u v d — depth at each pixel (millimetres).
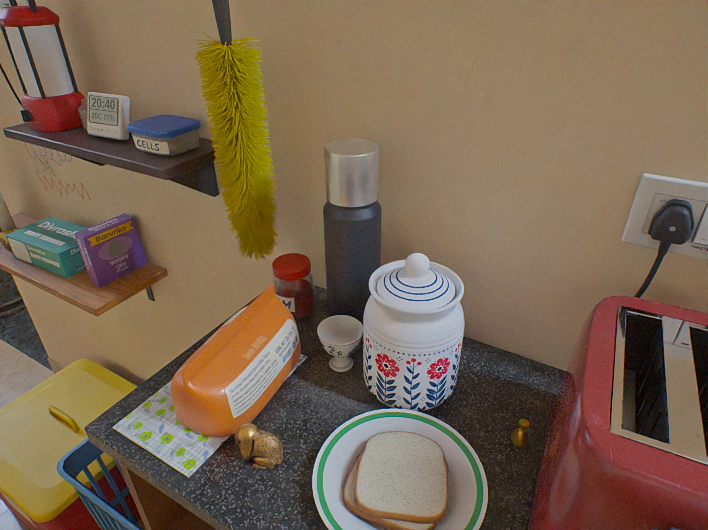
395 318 565
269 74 730
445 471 520
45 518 1112
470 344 743
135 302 1298
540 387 665
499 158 606
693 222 510
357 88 664
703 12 445
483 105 587
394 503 489
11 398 1825
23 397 1414
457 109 605
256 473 555
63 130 905
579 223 591
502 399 647
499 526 500
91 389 1432
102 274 1061
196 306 1145
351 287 693
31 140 893
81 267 1122
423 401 608
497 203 635
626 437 365
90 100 846
